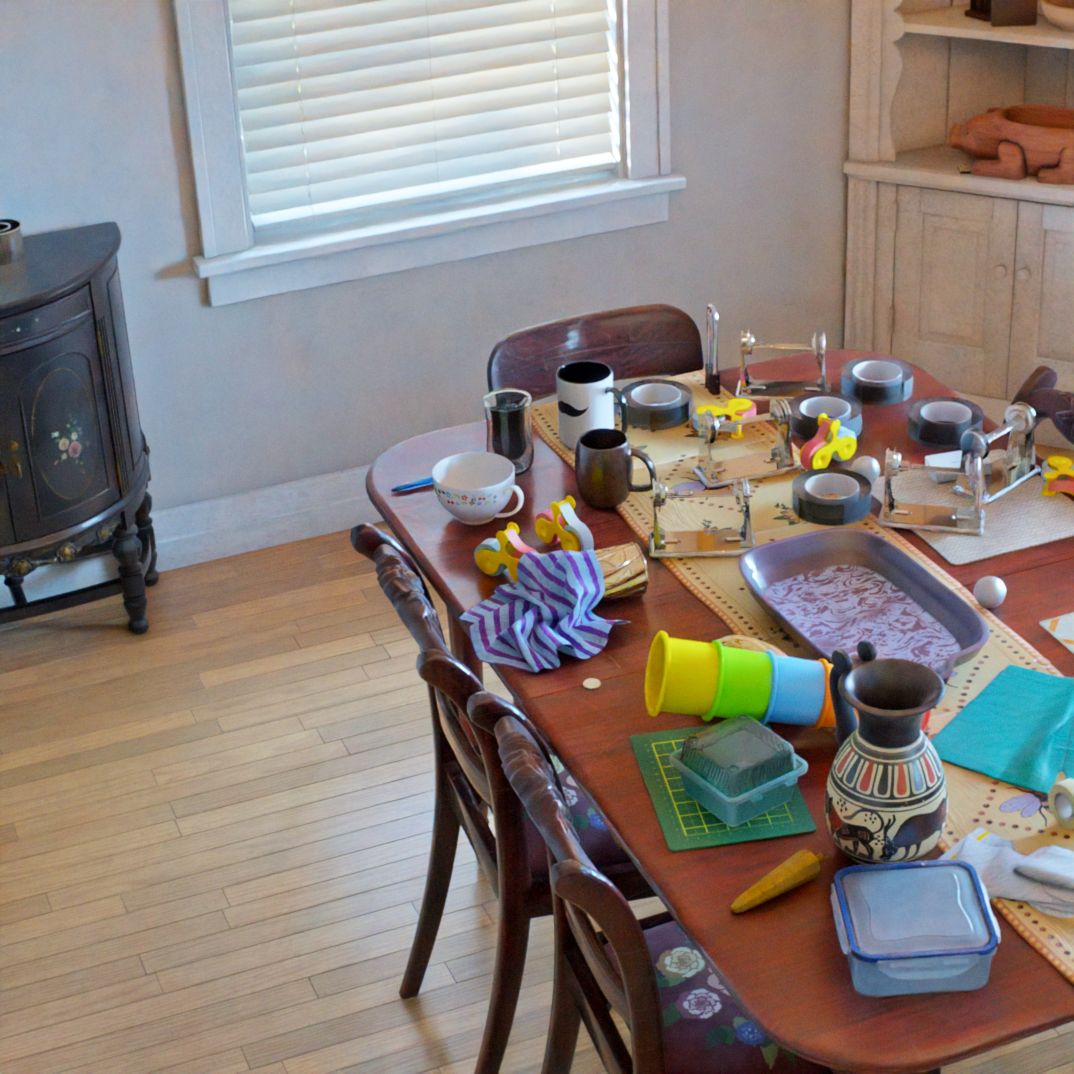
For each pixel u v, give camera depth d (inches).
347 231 176.62
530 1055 130.73
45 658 172.22
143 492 173.52
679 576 119.99
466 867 146.99
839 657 95.00
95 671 170.27
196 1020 134.46
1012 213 188.60
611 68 181.18
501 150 180.07
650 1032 98.98
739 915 94.62
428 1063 130.42
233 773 157.55
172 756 159.70
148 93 165.75
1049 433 196.87
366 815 152.52
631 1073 104.58
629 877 118.55
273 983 137.29
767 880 95.15
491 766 112.47
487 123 178.94
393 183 177.99
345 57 171.87
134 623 174.31
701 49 182.32
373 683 167.30
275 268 175.60
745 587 118.76
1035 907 93.98
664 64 180.53
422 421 188.03
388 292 181.27
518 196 182.11
